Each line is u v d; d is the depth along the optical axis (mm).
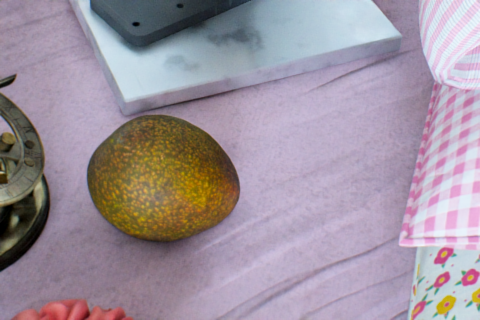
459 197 457
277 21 775
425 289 540
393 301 586
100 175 572
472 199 455
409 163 683
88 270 589
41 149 610
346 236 625
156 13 753
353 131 705
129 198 564
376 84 750
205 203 578
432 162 483
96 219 621
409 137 705
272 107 719
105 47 731
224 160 602
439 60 468
